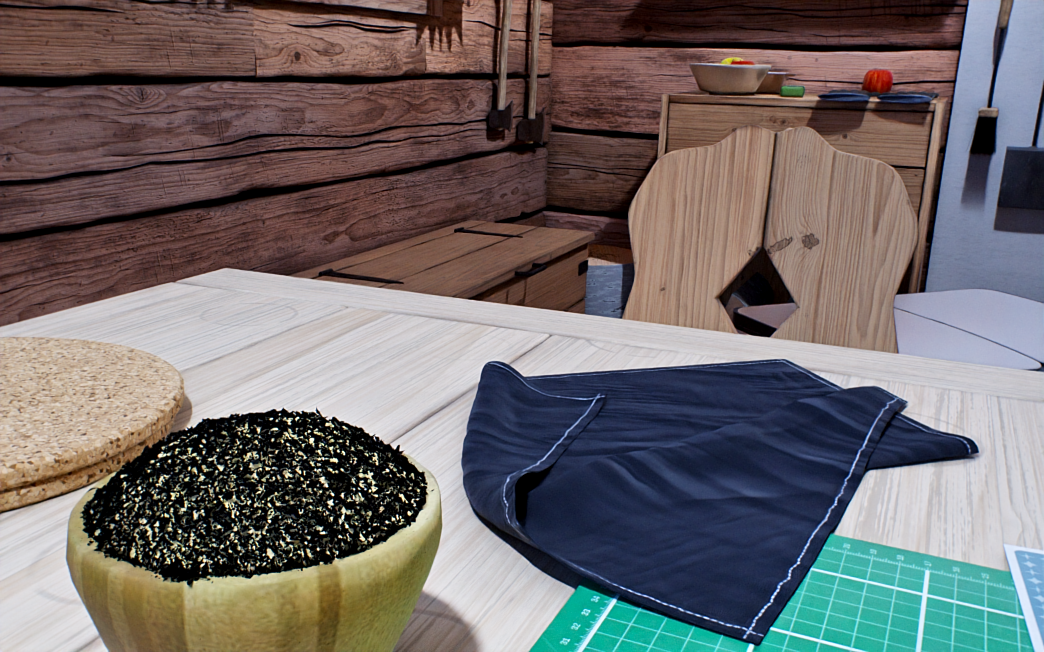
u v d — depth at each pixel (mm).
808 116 2499
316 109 2024
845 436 529
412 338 702
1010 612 370
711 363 661
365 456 284
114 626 255
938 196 2830
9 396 507
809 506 454
